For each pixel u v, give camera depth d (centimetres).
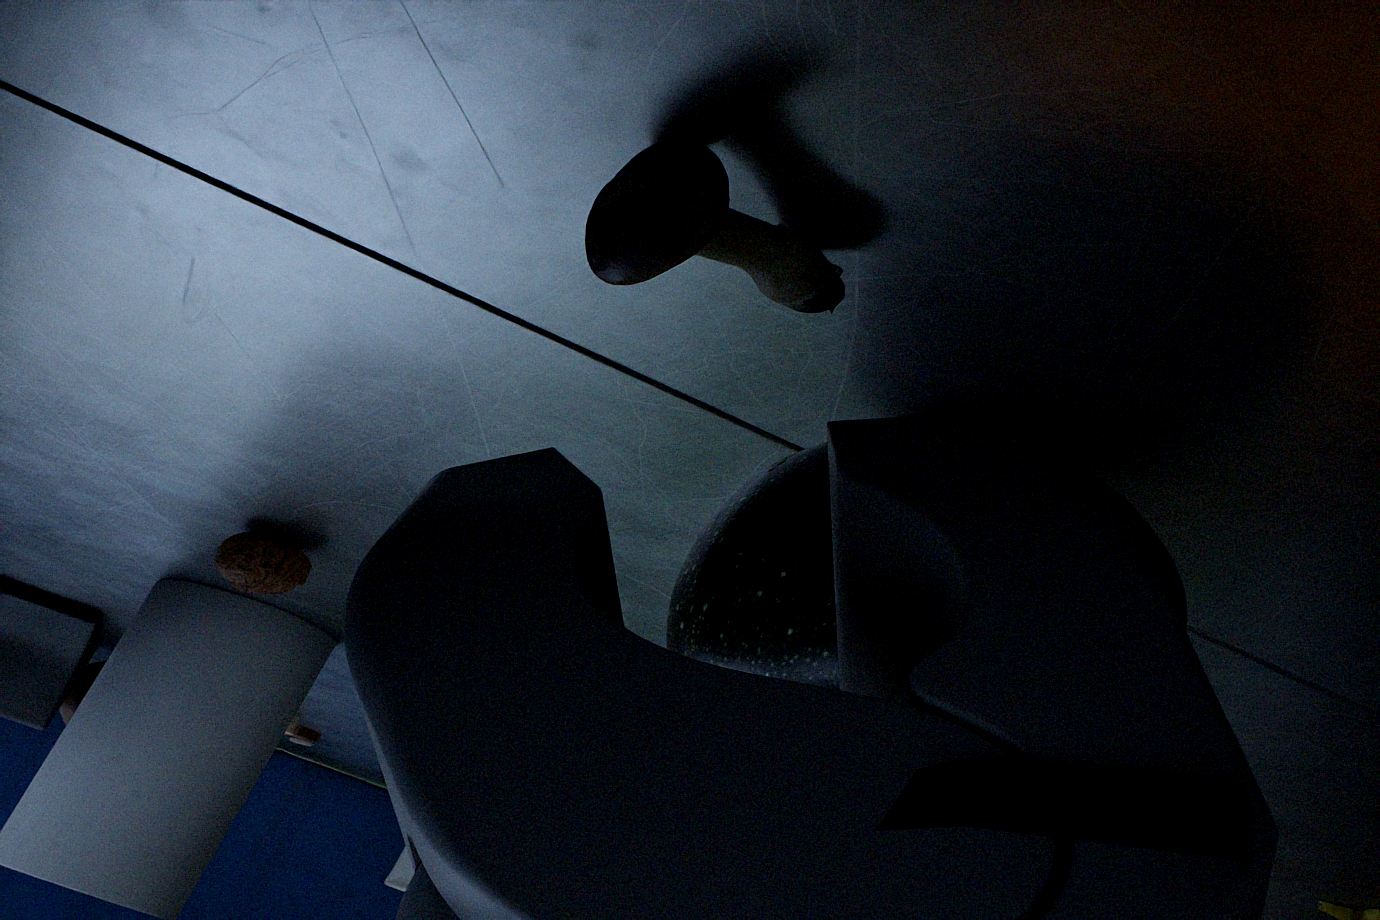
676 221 33.5
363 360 53.9
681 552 63.0
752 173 35.2
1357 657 50.9
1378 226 30.0
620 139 35.5
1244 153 29.2
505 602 17.6
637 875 13.6
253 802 175.6
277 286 50.1
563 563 18.2
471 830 14.4
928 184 33.4
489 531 19.5
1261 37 26.3
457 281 45.5
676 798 14.4
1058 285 35.5
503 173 38.7
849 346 41.6
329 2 34.0
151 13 36.8
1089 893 12.8
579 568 18.6
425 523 20.2
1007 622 16.0
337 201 43.0
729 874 13.5
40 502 93.0
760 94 32.3
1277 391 36.9
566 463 21.6
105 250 51.8
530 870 13.9
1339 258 31.3
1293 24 25.8
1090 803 13.4
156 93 40.4
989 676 15.3
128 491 83.2
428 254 44.4
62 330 61.1
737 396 46.9
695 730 15.2
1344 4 25.1
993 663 15.4
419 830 14.7
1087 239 33.5
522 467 21.7
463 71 34.9
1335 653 51.2
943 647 15.8
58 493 89.1
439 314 48.1
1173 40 27.0
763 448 50.1
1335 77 26.7
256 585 81.6
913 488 18.9
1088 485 40.2
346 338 52.5
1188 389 38.1
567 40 32.6
